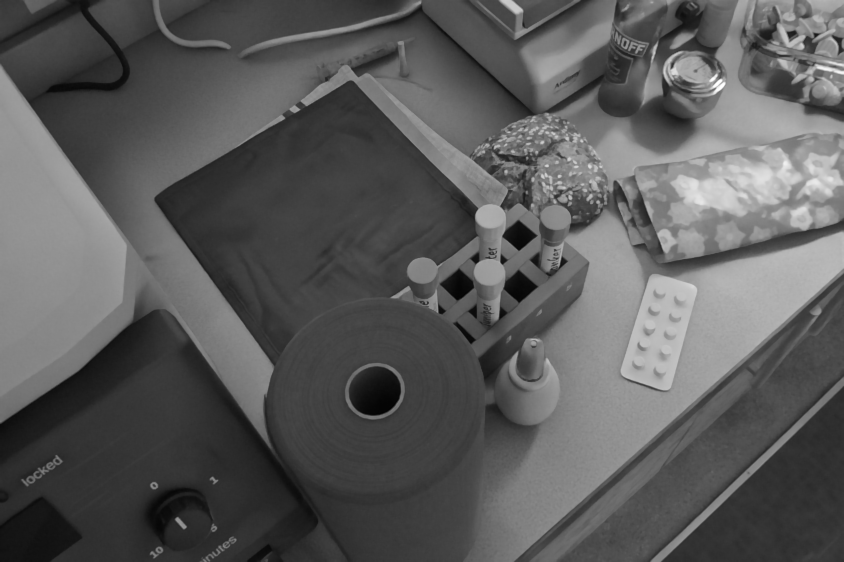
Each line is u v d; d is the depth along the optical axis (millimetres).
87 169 714
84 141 731
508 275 584
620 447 570
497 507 553
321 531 549
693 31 769
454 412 356
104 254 388
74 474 398
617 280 638
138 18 773
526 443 574
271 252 657
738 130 707
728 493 1434
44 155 420
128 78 767
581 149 663
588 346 610
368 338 376
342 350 373
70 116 746
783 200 647
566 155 655
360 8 803
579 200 651
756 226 636
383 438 351
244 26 796
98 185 705
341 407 359
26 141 422
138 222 684
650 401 586
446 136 718
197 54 780
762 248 647
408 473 343
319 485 342
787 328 637
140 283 425
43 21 725
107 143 728
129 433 407
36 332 364
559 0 640
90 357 385
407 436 351
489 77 750
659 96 730
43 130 437
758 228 635
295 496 480
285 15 802
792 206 645
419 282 519
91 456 400
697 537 1399
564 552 1205
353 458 348
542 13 636
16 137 422
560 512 549
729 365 598
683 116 699
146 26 785
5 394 359
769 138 702
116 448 406
